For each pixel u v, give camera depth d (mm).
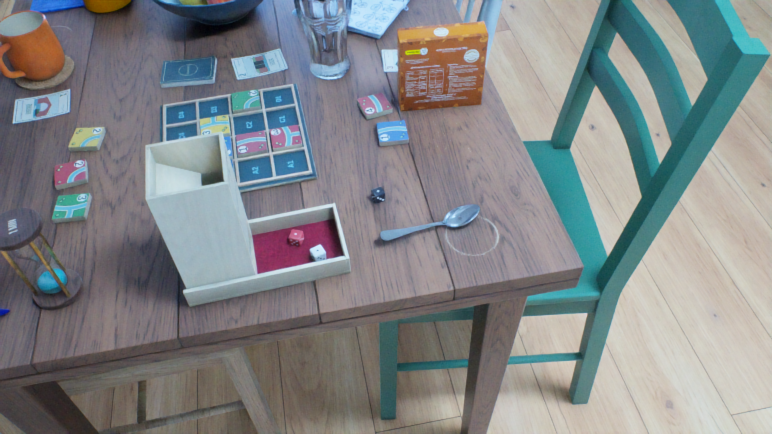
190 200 666
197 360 1076
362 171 934
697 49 872
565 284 834
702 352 1540
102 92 1076
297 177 922
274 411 1476
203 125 988
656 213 959
